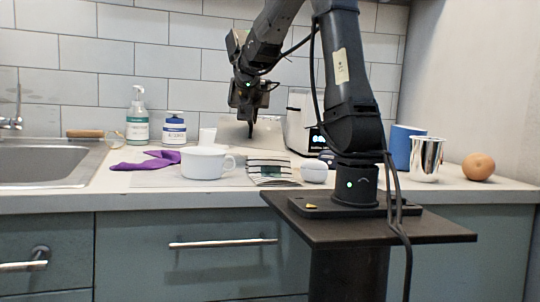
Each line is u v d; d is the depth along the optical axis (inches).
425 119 53.87
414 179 37.36
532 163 39.34
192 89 51.64
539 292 38.75
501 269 38.88
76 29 47.29
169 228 30.08
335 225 20.67
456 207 36.52
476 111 45.77
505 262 38.87
